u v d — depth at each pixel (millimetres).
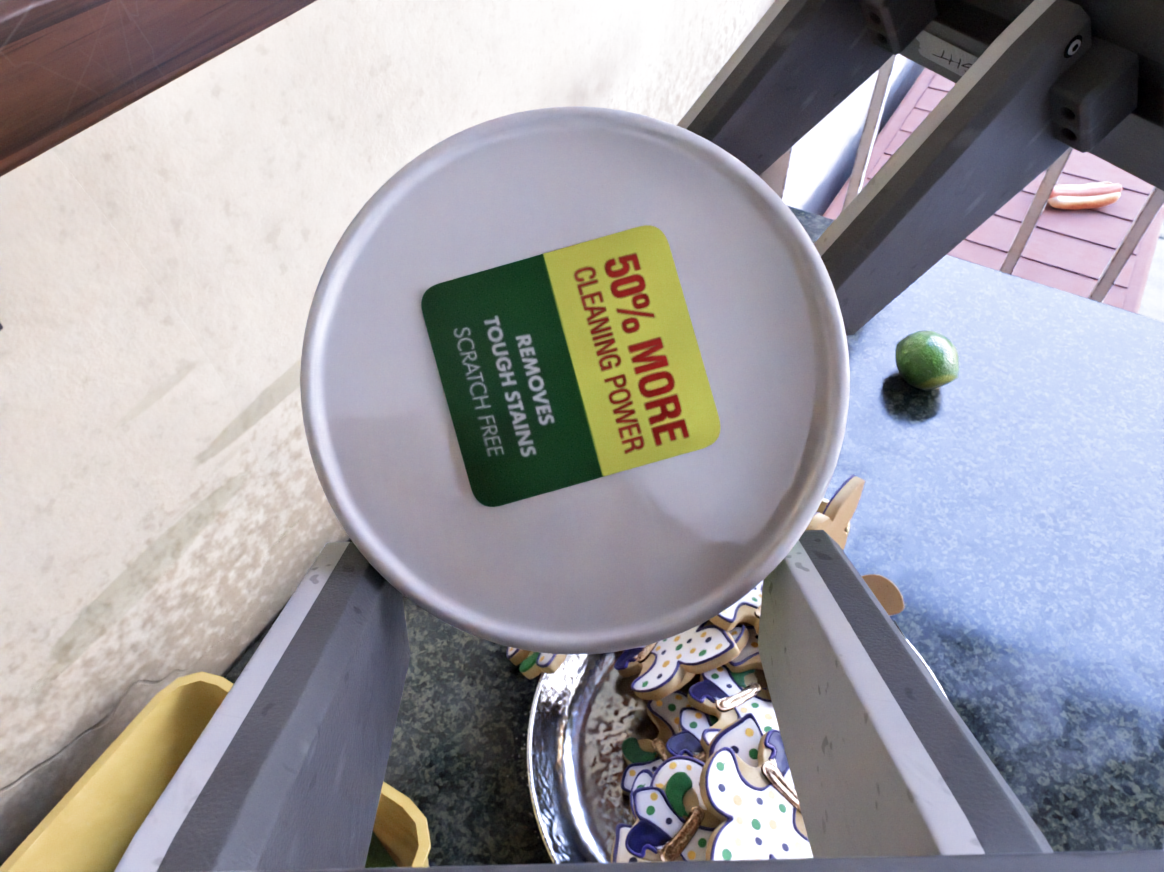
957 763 64
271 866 62
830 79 175
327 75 436
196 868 57
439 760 517
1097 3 129
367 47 452
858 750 73
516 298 100
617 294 99
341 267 99
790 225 97
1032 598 577
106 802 452
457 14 505
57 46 131
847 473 651
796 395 99
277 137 424
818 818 87
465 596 99
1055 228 1435
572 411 99
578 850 473
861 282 147
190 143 382
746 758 442
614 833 485
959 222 151
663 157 100
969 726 521
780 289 100
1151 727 517
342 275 100
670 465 99
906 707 71
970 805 60
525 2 559
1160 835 478
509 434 99
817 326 99
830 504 498
